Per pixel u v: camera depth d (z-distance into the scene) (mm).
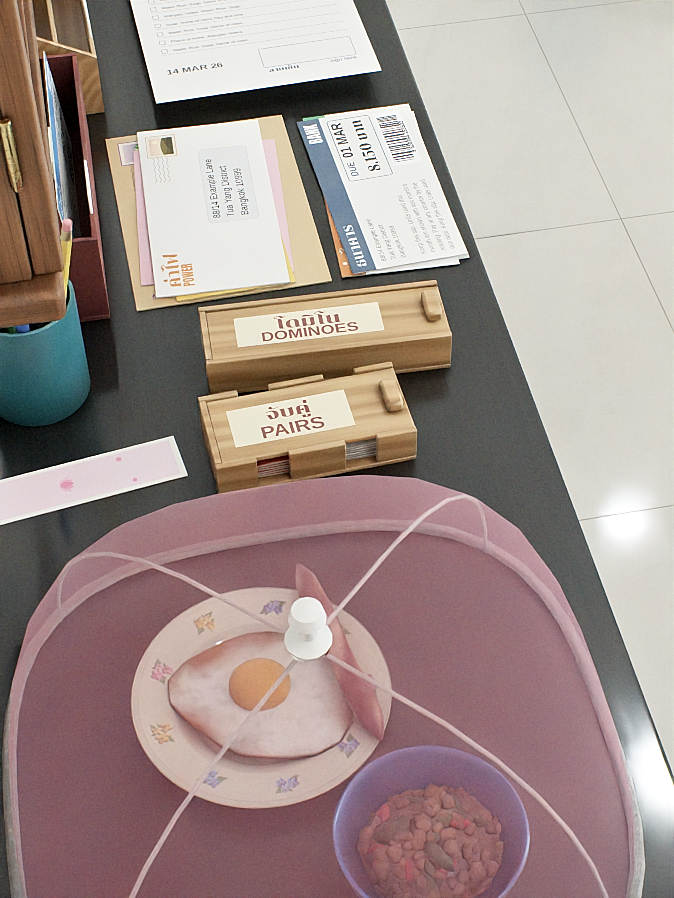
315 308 1289
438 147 1475
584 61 2991
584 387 2447
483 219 2703
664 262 2628
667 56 2998
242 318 1282
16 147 754
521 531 1181
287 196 1430
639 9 3098
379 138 1477
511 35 3048
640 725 1072
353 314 1283
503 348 1304
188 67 1525
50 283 817
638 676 2106
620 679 1096
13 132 748
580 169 2786
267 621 956
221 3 1594
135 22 1611
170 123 1503
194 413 1262
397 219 1403
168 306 1341
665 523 2273
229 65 1527
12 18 709
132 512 1197
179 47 1547
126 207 1423
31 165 768
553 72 2970
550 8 3104
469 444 1237
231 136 1480
